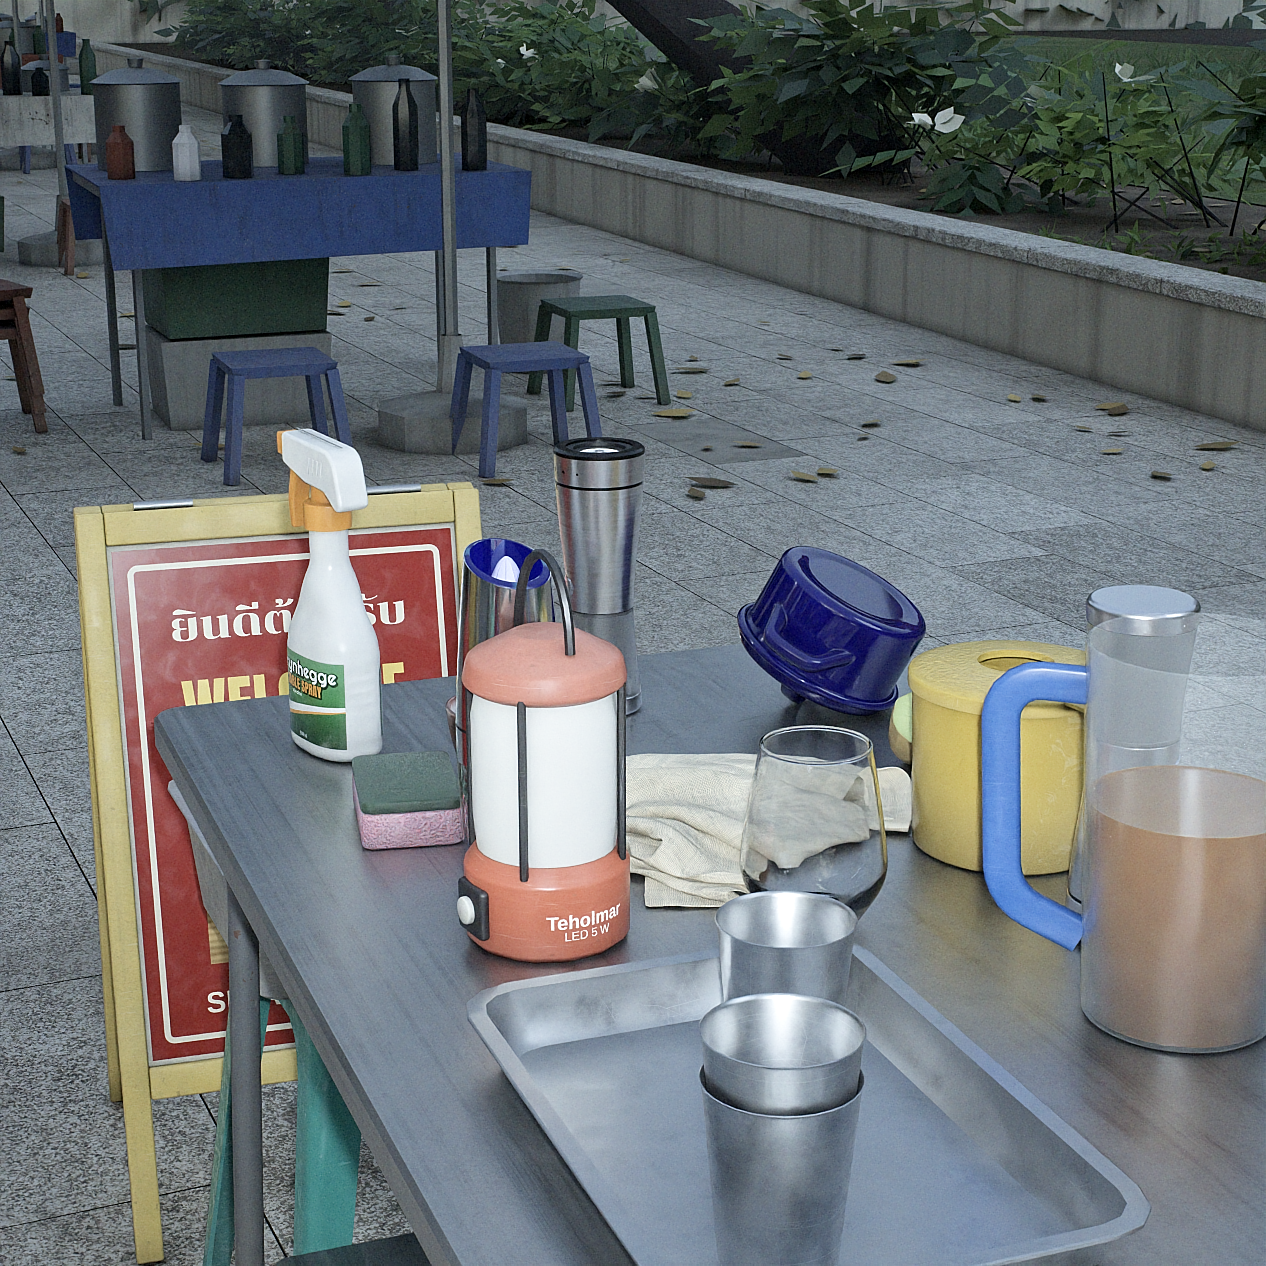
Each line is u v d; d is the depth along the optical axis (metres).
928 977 1.256
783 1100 0.919
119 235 6.227
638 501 1.657
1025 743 1.366
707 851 1.411
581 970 1.266
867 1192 1.034
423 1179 1.049
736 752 1.616
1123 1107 1.113
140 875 2.345
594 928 1.275
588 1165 1.002
